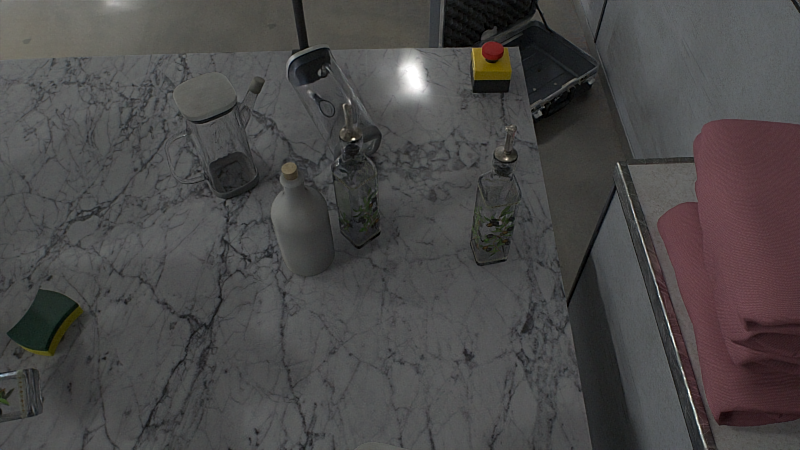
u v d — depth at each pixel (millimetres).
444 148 1152
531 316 958
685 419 738
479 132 1174
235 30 2513
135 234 1051
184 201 1089
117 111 1216
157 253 1029
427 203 1082
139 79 1267
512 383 899
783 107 1258
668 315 774
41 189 1108
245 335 945
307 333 946
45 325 925
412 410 878
